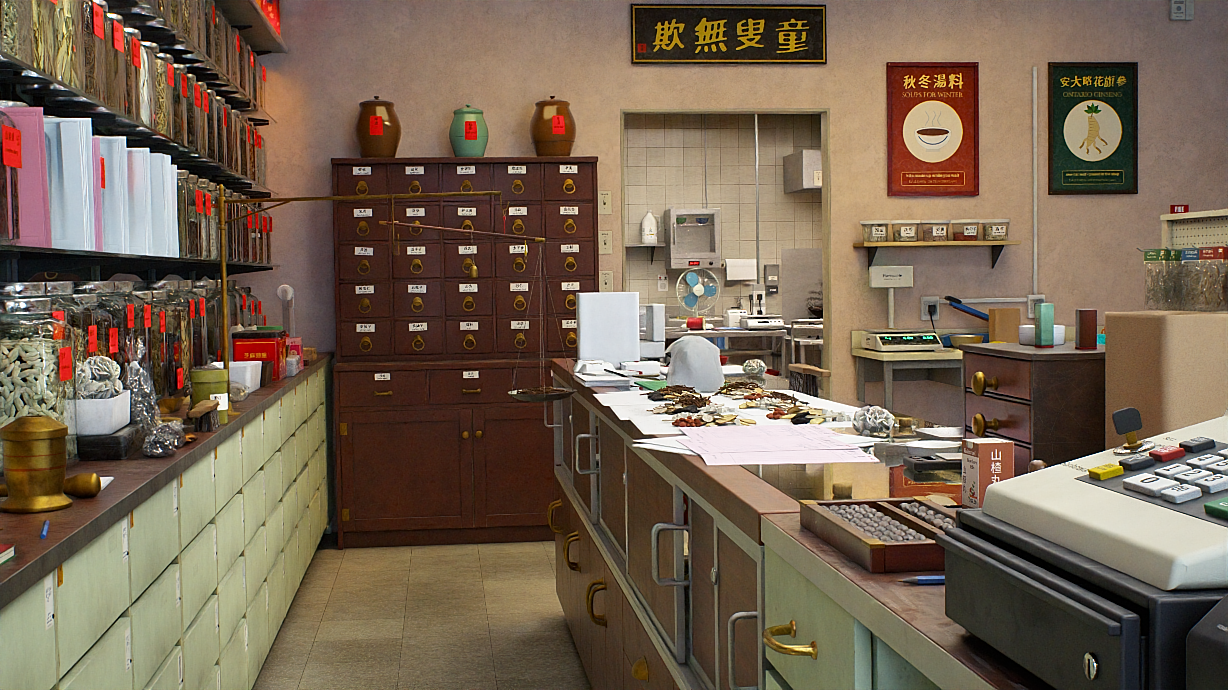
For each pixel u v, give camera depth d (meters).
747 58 7.495
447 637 5.194
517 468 6.992
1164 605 0.907
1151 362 1.799
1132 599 0.938
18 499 2.332
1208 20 7.791
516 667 4.781
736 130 12.080
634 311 4.826
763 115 12.100
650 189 12.020
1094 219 7.768
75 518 2.262
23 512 2.319
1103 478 1.158
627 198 12.002
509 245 7.122
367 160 7.006
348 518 6.903
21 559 1.932
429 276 7.085
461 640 5.148
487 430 6.968
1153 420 1.798
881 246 7.521
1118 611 0.933
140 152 3.892
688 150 12.042
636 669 3.026
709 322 11.467
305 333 7.329
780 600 1.808
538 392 3.705
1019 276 7.735
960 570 1.207
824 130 7.636
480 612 5.573
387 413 6.903
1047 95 7.709
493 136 7.392
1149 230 7.805
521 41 7.387
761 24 7.495
